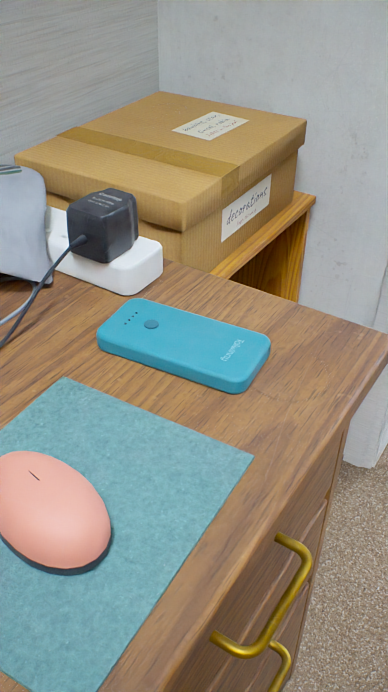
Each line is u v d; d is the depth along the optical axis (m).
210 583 0.370
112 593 0.362
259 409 0.486
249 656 0.441
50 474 0.383
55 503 0.366
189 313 0.556
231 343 0.522
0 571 0.373
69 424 0.468
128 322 0.545
